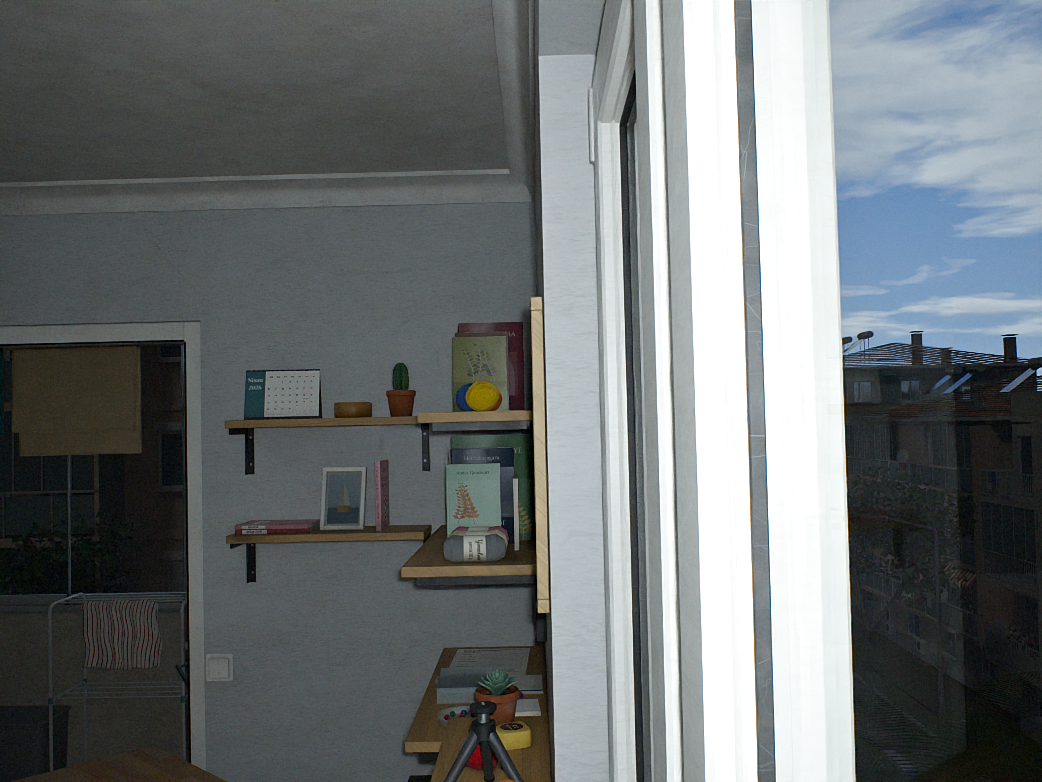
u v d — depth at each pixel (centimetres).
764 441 43.8
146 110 221.2
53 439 384.6
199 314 286.5
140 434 384.8
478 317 286.1
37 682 476.2
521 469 241.0
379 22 176.3
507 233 286.9
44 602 484.0
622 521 102.1
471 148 258.3
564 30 109.2
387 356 285.8
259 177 280.3
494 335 246.2
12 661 476.7
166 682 468.7
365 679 282.4
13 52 185.4
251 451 284.6
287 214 287.5
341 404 270.6
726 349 44.6
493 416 199.0
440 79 206.2
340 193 285.4
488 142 253.1
